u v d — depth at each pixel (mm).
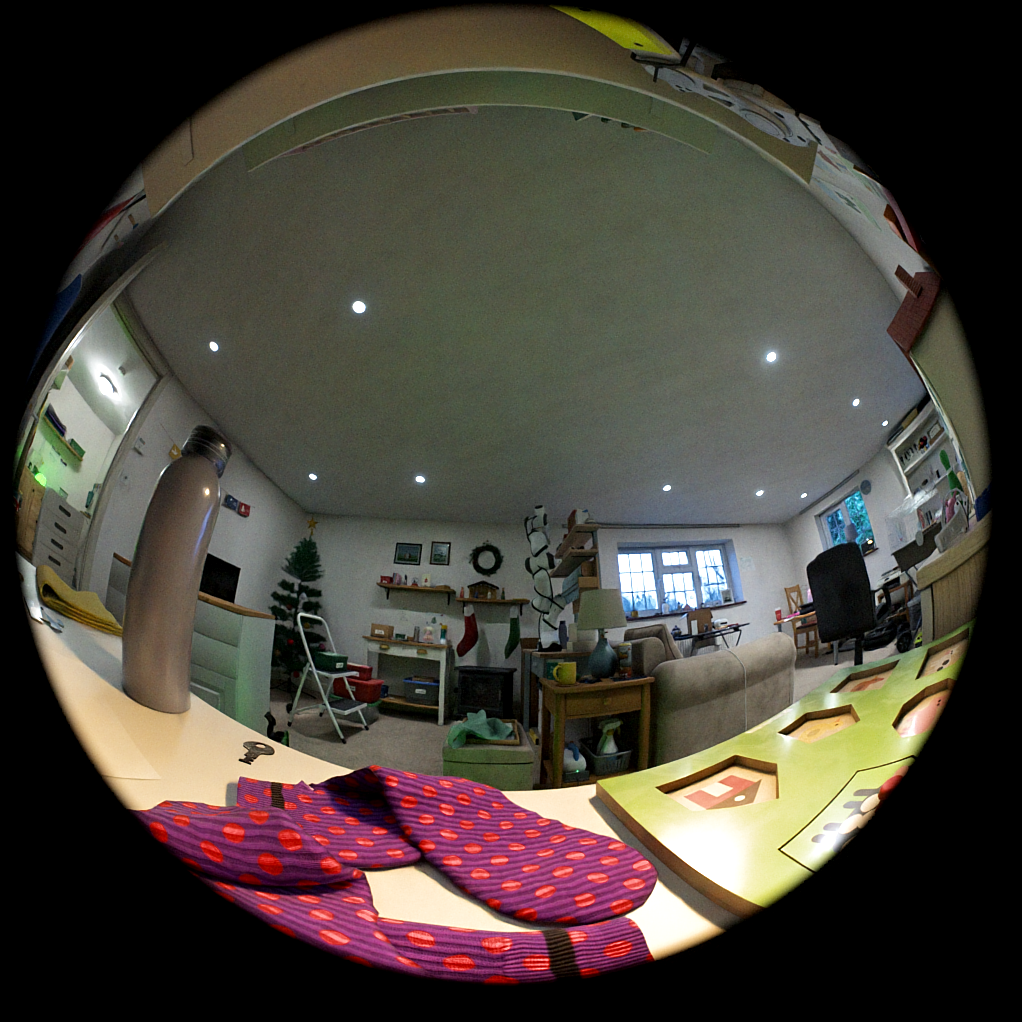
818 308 758
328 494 2842
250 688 776
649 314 1126
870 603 739
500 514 3152
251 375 1377
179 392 1256
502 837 71
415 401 1709
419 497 2845
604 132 438
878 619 670
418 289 1076
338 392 1605
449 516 3235
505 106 379
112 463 712
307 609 2329
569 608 2933
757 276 785
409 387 1606
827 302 695
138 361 913
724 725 852
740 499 2737
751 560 3153
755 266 746
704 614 2331
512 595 2989
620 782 109
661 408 1674
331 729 1450
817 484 2338
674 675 1004
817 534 2670
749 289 860
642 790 94
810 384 1217
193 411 1444
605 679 1162
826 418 1429
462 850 59
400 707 2378
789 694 857
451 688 2523
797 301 794
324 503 3048
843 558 1019
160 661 82
